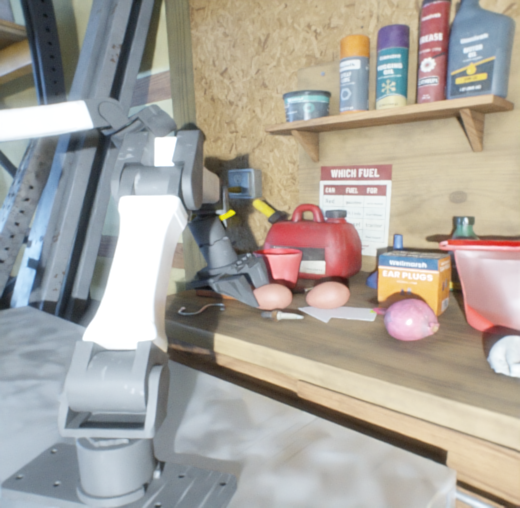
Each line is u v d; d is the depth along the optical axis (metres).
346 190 1.165
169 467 0.424
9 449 0.476
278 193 1.352
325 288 0.809
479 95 0.837
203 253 0.803
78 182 1.271
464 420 0.467
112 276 0.442
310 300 0.818
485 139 0.934
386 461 0.440
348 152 1.142
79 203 1.280
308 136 1.154
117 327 0.409
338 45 1.140
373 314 0.787
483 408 0.457
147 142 0.546
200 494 0.386
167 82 1.806
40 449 0.474
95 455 0.369
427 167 1.022
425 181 1.030
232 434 0.494
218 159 1.490
